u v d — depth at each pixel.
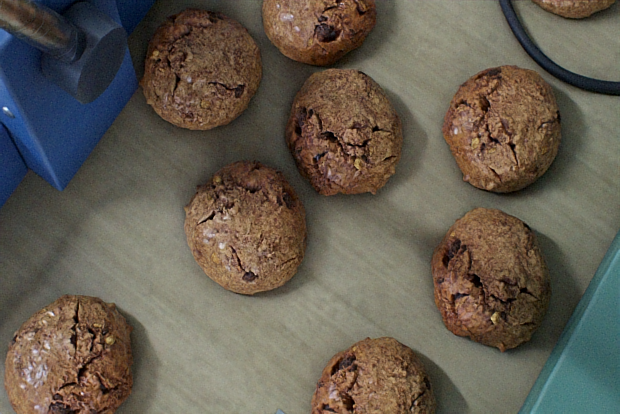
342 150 0.658
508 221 0.646
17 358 0.618
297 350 0.648
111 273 0.662
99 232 0.670
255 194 0.647
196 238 0.647
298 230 0.648
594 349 0.562
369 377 0.611
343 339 0.650
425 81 0.704
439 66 0.708
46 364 0.612
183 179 0.682
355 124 0.659
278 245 0.639
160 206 0.676
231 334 0.651
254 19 0.717
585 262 0.666
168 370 0.644
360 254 0.667
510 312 0.629
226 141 0.690
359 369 0.614
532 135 0.661
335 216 0.675
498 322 0.628
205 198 0.650
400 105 0.699
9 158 0.641
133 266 0.664
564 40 0.714
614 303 0.570
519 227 0.644
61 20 0.514
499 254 0.633
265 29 0.705
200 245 0.645
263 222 0.640
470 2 0.723
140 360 0.645
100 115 0.660
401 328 0.653
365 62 0.708
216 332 0.651
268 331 0.652
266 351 0.648
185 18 0.684
